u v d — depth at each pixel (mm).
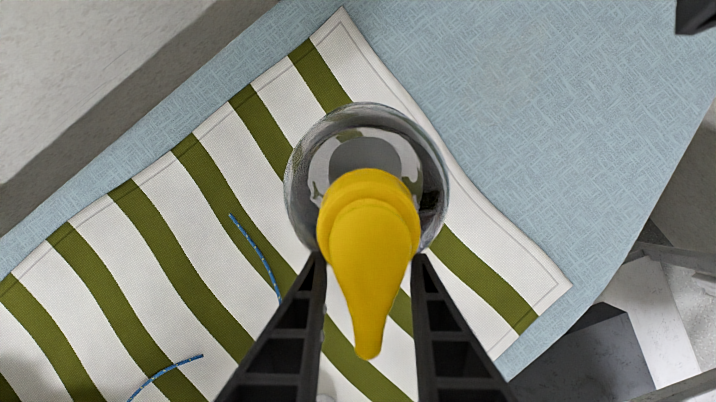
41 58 434
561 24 434
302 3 436
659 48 433
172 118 437
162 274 438
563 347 995
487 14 434
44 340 439
